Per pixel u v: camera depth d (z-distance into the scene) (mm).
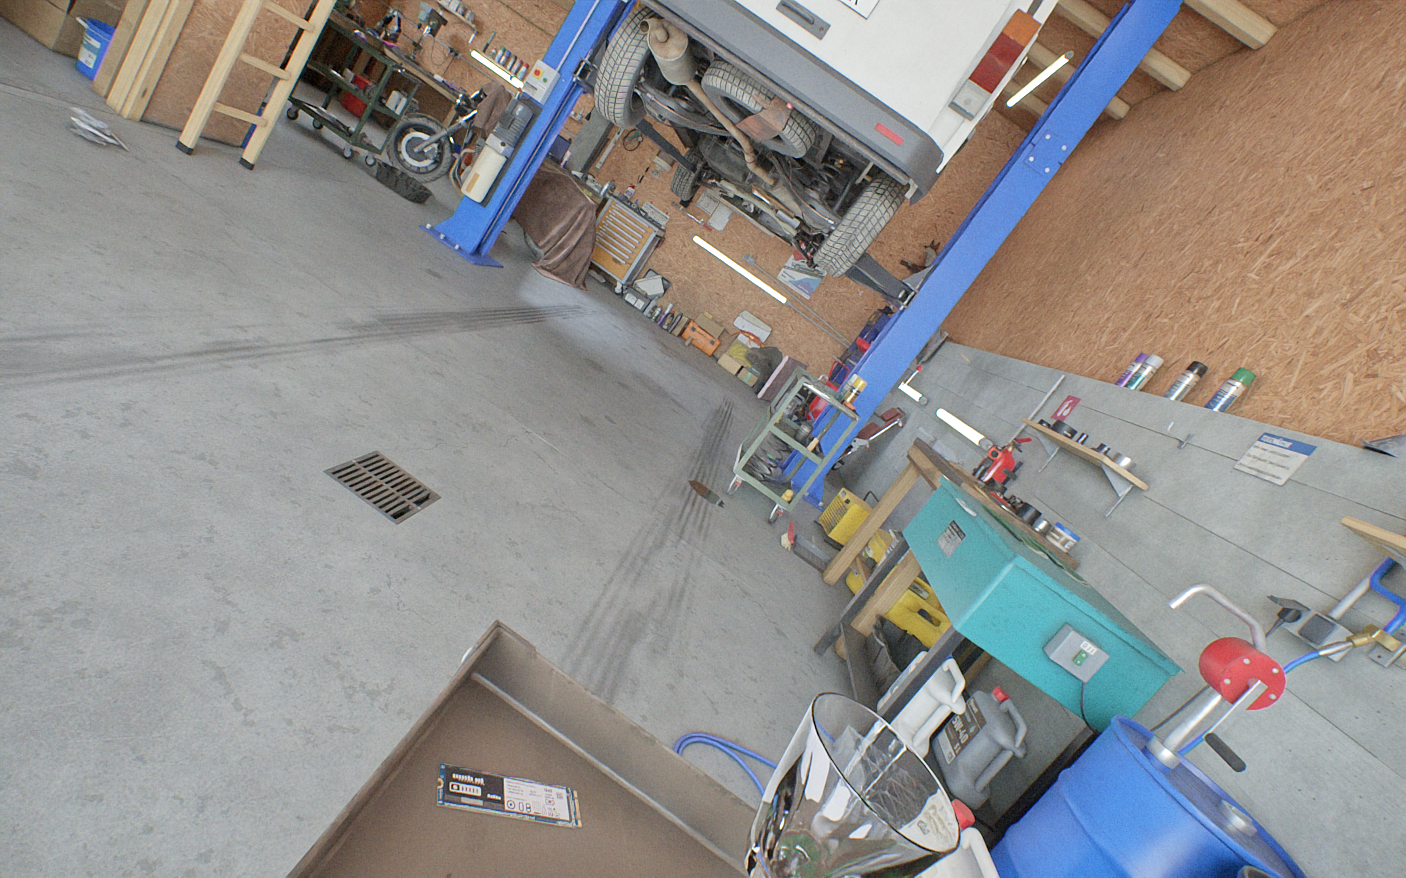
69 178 2348
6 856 803
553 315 5090
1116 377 3432
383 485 1911
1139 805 1360
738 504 3791
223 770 1026
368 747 1199
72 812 875
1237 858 1257
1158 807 1336
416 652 1454
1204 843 1280
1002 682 2593
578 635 1853
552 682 389
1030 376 4125
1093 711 1850
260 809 1010
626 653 1916
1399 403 1957
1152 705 1944
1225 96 4384
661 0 2837
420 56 8596
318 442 1896
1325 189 2871
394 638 1451
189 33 3223
